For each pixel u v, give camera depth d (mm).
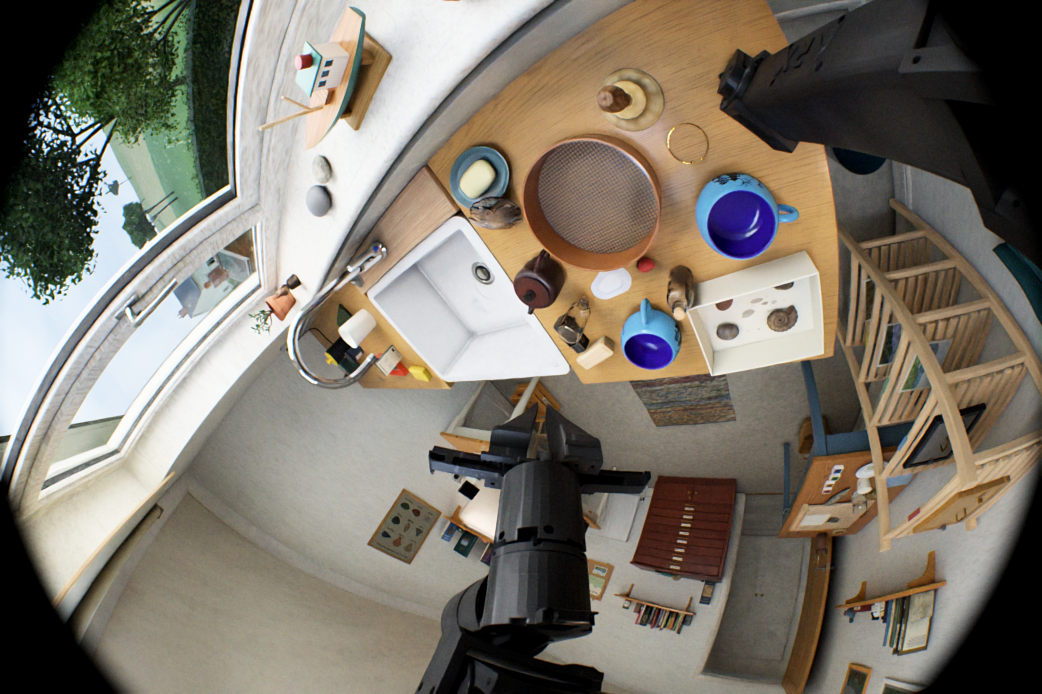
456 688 57
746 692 731
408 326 999
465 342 1171
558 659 1869
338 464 1750
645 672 1424
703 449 2135
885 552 411
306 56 140
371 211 491
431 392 2440
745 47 153
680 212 339
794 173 219
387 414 2115
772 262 304
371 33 182
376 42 188
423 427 2325
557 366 710
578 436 206
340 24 143
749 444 1818
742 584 2571
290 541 1325
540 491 160
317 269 626
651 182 287
